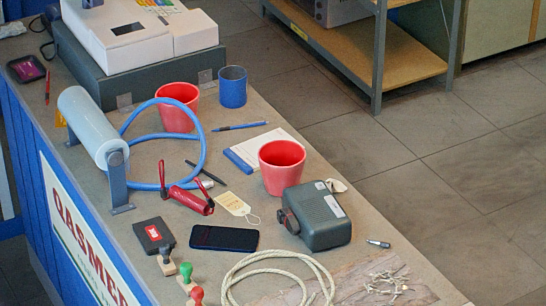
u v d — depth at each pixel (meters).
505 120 4.331
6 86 2.951
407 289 2.149
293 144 2.393
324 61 4.653
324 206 2.257
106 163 2.260
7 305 3.333
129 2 2.766
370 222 2.323
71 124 2.340
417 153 4.117
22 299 3.361
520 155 4.134
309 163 2.491
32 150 2.894
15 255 3.532
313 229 2.196
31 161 2.954
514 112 4.383
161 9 2.780
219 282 2.146
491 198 3.904
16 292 3.386
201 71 2.731
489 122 4.314
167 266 2.151
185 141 2.543
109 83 2.588
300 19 4.709
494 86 4.542
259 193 2.391
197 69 2.720
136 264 2.178
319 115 4.304
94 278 2.662
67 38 2.733
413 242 3.683
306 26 4.659
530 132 4.268
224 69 2.670
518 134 4.253
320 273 2.182
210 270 2.174
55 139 2.528
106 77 2.583
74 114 2.332
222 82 2.630
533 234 3.743
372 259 2.222
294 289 2.137
